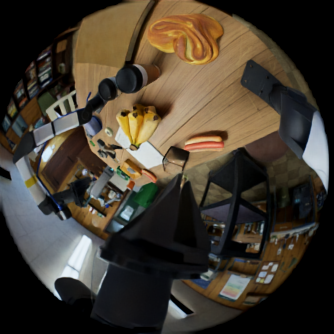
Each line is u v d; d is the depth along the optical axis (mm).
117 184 2194
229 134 239
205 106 217
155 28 65
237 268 907
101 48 114
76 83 297
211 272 1060
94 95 340
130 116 259
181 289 1070
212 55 96
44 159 1649
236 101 162
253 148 418
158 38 86
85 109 278
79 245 1014
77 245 988
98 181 1557
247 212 626
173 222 59
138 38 109
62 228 1068
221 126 235
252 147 418
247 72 91
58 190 1775
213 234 2047
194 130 293
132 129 285
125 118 270
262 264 537
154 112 271
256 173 823
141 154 552
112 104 351
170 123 315
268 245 728
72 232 1257
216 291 731
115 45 110
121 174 1035
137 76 133
